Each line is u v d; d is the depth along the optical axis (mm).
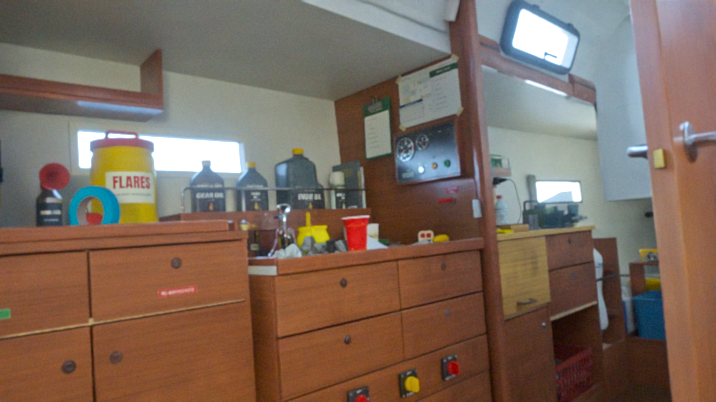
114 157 1387
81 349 918
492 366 1672
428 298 1480
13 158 1438
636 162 2521
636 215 4105
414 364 1412
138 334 990
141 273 1005
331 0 1412
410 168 1910
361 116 2178
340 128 2289
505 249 1837
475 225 1733
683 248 509
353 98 2217
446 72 1818
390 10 1588
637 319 2623
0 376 829
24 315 862
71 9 1298
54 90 1369
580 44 2479
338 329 1238
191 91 1855
